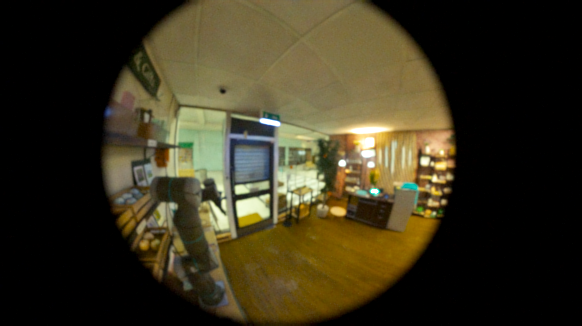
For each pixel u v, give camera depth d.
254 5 0.211
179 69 0.519
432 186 0.993
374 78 0.606
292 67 0.700
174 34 0.226
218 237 1.399
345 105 1.267
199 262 0.231
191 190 0.256
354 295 0.390
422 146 1.346
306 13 0.251
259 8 0.230
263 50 0.526
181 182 0.252
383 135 2.317
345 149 3.426
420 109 0.700
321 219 2.288
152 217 0.395
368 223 1.687
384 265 0.601
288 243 1.566
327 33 0.349
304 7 0.220
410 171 1.617
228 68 0.670
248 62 0.634
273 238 1.706
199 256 0.230
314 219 2.323
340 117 1.797
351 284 0.556
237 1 0.176
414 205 1.024
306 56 0.567
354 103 1.157
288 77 0.837
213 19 0.241
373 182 2.323
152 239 0.246
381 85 0.656
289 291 0.640
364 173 2.831
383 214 1.437
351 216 2.066
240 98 1.233
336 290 0.542
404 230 0.978
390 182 2.086
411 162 1.606
